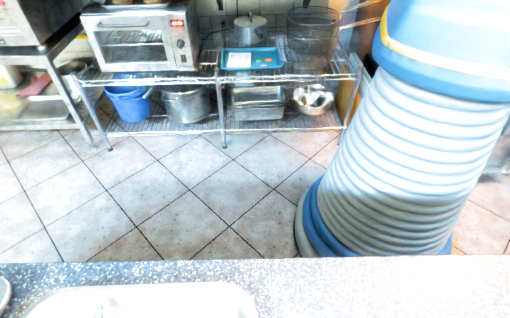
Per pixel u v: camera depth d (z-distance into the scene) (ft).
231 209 4.587
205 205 4.652
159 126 6.115
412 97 2.117
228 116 6.308
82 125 5.167
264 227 4.344
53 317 0.838
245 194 4.792
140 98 5.134
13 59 4.189
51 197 4.835
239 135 5.853
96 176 5.147
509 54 1.481
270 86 5.459
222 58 4.826
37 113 5.401
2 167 5.356
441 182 2.355
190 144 5.693
